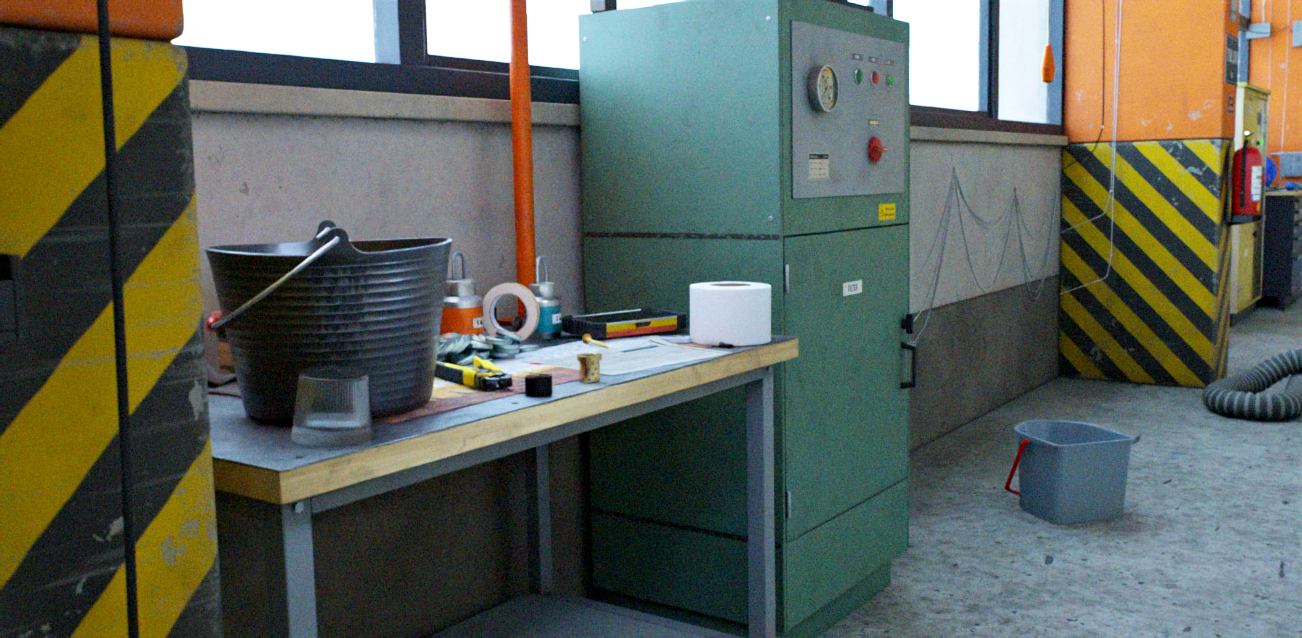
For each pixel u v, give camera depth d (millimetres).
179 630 1132
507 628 2417
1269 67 10772
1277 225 8850
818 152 2584
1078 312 6134
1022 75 6187
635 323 2250
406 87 2341
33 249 1000
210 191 2004
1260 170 5730
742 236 2523
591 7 2698
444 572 2509
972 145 5026
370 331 1475
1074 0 5992
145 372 1090
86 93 1033
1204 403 5291
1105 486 3654
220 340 1908
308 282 1435
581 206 2840
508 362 1980
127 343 1075
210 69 1978
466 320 2170
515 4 2454
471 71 2491
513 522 2686
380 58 2364
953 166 4854
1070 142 6076
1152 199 5864
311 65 2149
